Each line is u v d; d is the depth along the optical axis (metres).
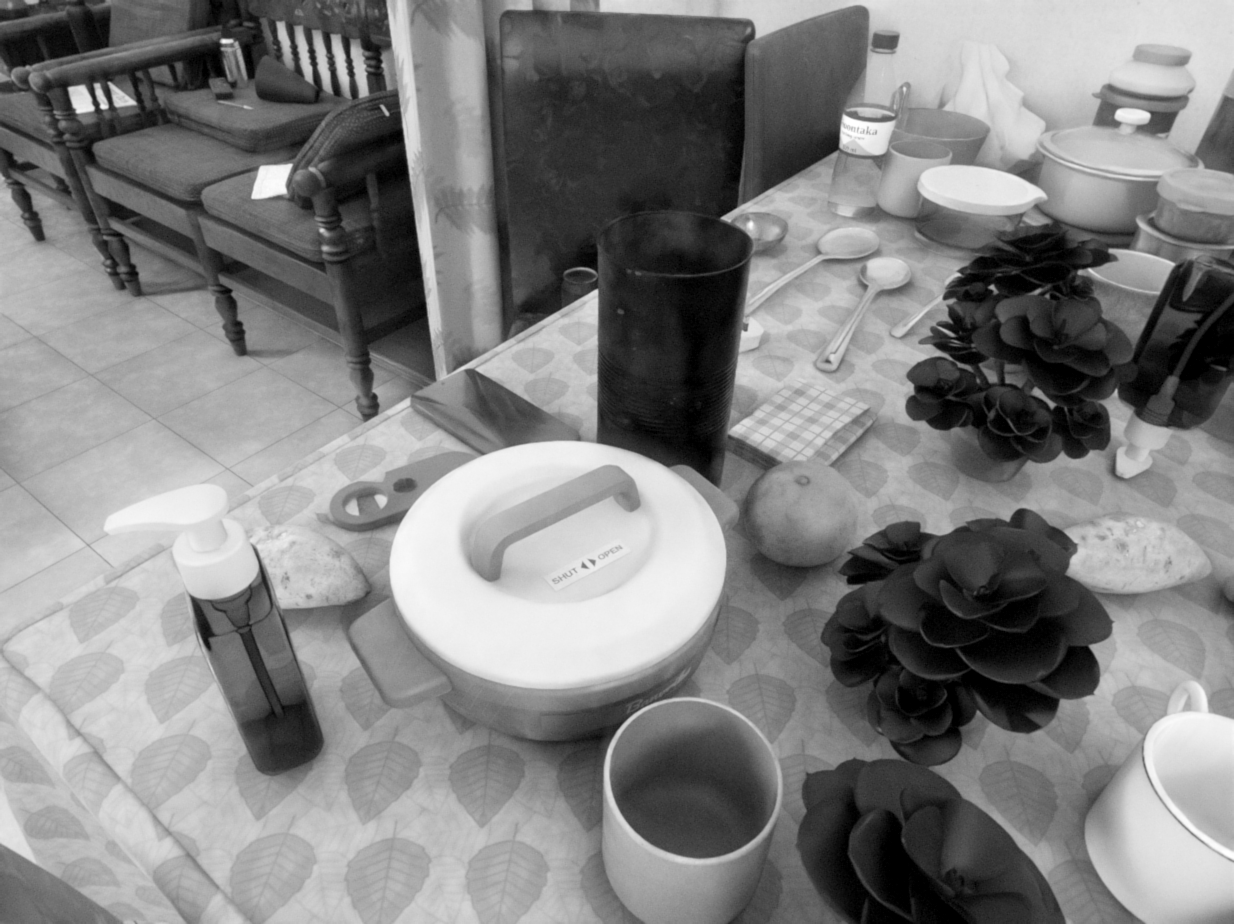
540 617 0.413
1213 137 1.074
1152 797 0.364
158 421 1.920
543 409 0.710
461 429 0.669
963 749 0.459
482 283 1.569
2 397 1.980
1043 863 0.410
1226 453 0.685
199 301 2.384
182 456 1.820
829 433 0.663
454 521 0.466
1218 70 1.156
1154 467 0.668
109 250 2.295
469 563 0.444
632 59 1.233
